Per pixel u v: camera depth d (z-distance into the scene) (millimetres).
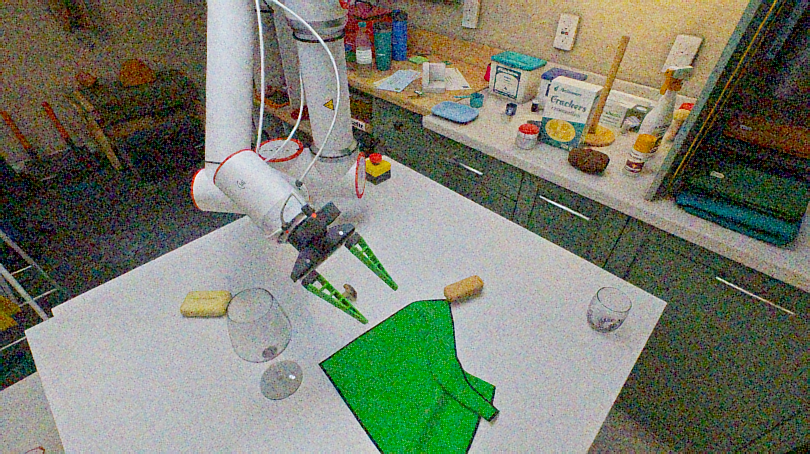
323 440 622
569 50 1460
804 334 855
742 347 964
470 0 1616
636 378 1250
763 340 921
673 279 1005
